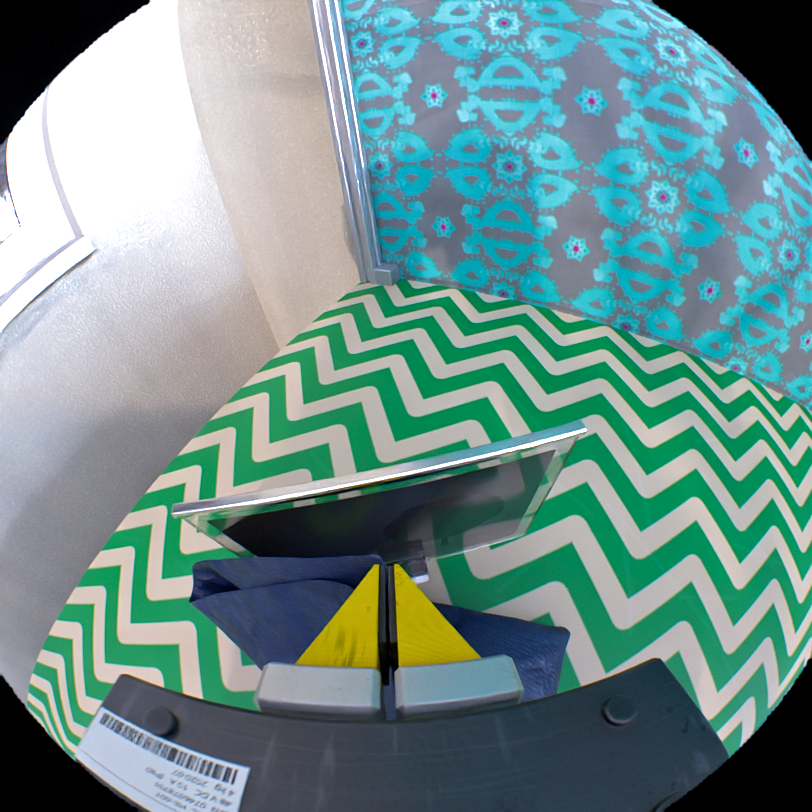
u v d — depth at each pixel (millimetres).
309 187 498
